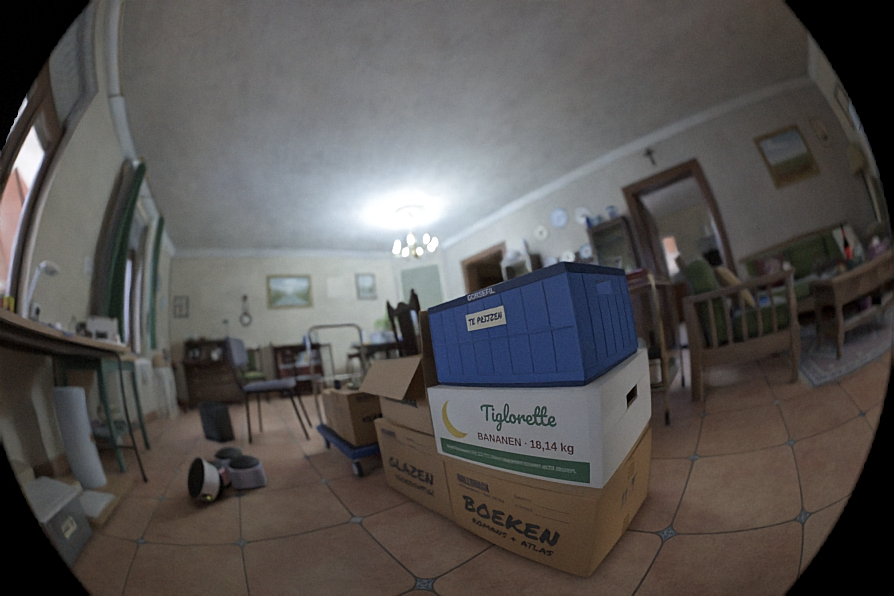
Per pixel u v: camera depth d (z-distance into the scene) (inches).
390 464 42.65
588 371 18.85
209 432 67.38
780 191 51.88
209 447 60.14
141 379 71.87
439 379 33.06
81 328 29.86
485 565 20.50
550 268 20.70
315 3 38.91
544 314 21.41
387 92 79.54
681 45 44.05
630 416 20.65
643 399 23.81
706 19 25.55
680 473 24.11
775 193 54.77
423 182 144.22
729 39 26.94
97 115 23.01
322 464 55.36
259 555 20.15
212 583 11.66
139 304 86.33
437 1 45.78
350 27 50.29
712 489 17.03
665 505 19.71
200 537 19.45
